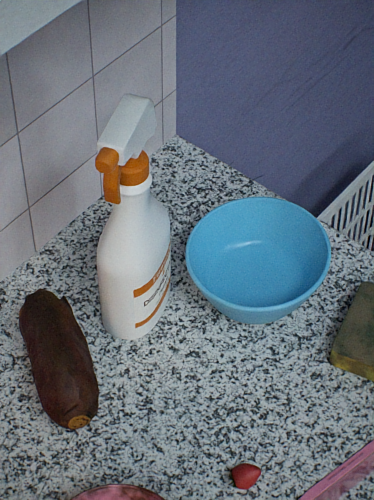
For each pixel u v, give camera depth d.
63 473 1.009
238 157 1.499
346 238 1.199
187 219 1.215
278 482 1.005
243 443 1.032
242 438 1.036
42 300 1.059
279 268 1.157
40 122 1.066
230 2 1.263
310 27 1.472
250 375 1.082
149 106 0.946
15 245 1.143
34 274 1.163
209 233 1.148
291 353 1.100
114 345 1.104
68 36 1.030
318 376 1.082
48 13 0.544
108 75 1.120
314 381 1.078
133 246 1.017
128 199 0.990
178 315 1.129
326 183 1.833
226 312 1.090
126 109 0.934
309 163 1.724
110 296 1.057
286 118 1.562
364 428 1.043
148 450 1.026
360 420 1.049
